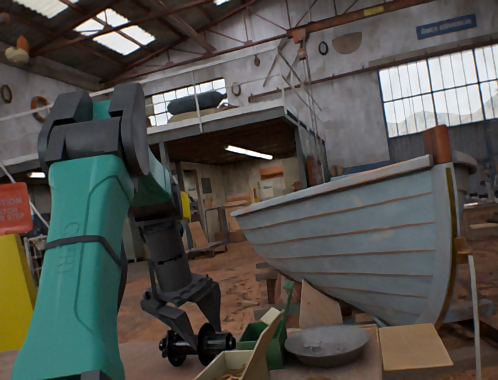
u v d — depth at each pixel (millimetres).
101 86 13721
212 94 6872
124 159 407
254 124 6960
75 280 313
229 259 7829
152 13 9765
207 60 13149
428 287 1337
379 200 1367
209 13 12517
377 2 11692
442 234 1198
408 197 1271
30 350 283
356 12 6856
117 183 386
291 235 2011
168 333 743
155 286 698
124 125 406
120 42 12257
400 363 804
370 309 1902
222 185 12659
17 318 2086
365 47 11836
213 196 11810
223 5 12376
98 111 490
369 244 1496
